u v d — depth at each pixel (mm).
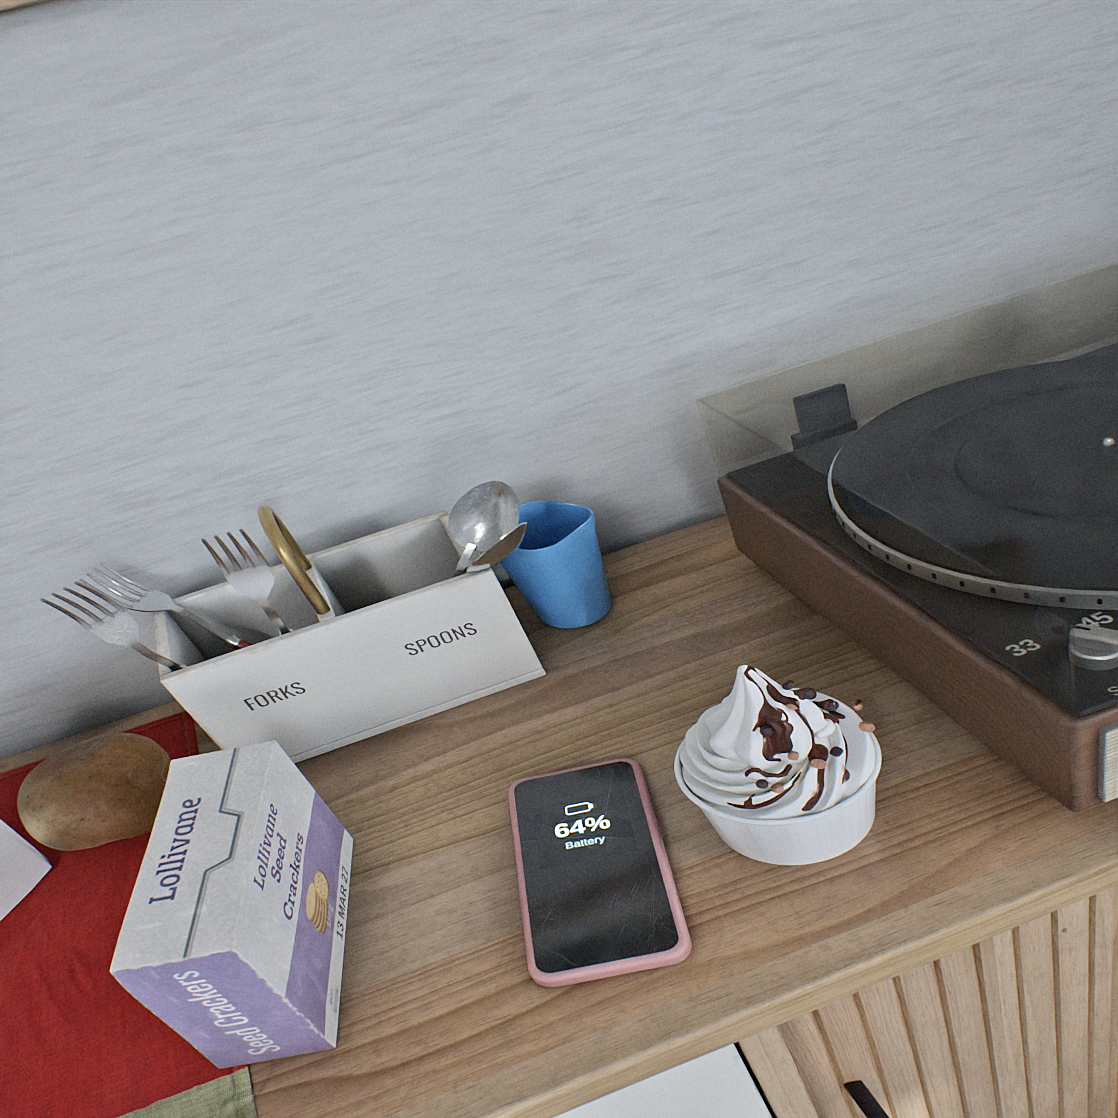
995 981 621
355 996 529
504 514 649
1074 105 753
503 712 696
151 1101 501
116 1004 556
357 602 752
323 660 654
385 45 596
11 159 572
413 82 611
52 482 683
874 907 508
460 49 609
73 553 716
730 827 525
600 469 809
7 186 579
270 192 622
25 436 661
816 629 700
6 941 613
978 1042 665
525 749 660
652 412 794
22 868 638
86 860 658
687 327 761
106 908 619
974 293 821
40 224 595
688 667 695
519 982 515
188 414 685
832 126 706
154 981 451
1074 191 795
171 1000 462
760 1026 485
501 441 768
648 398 786
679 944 503
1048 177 781
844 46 677
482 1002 510
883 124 716
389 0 584
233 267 640
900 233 770
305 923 519
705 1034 474
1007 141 753
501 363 732
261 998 467
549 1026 491
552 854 568
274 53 581
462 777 650
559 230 690
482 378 734
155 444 690
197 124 590
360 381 708
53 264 609
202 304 647
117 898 624
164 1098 501
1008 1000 642
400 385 719
